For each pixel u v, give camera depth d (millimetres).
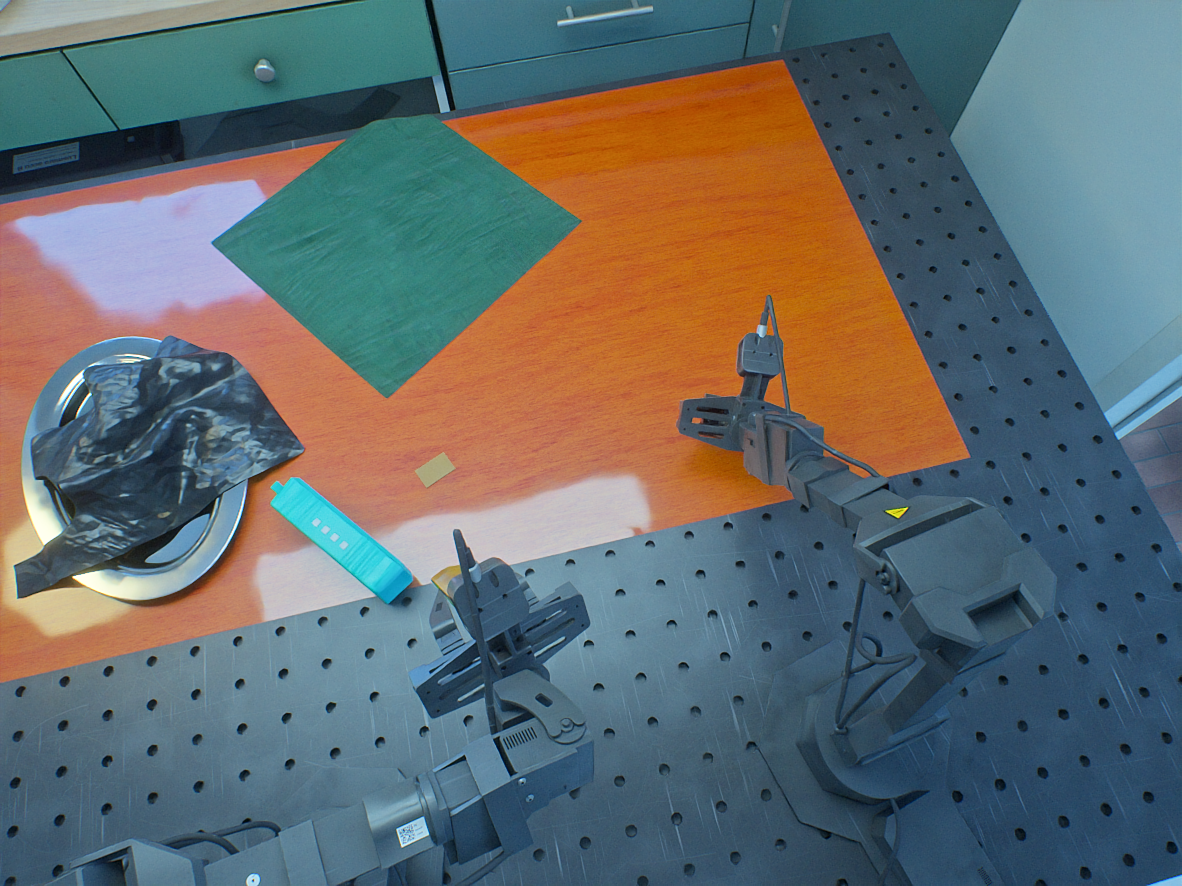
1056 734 890
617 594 975
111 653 940
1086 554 976
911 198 1211
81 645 945
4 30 1136
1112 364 1457
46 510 995
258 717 909
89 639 947
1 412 1077
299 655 937
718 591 963
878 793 793
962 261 1167
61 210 1222
